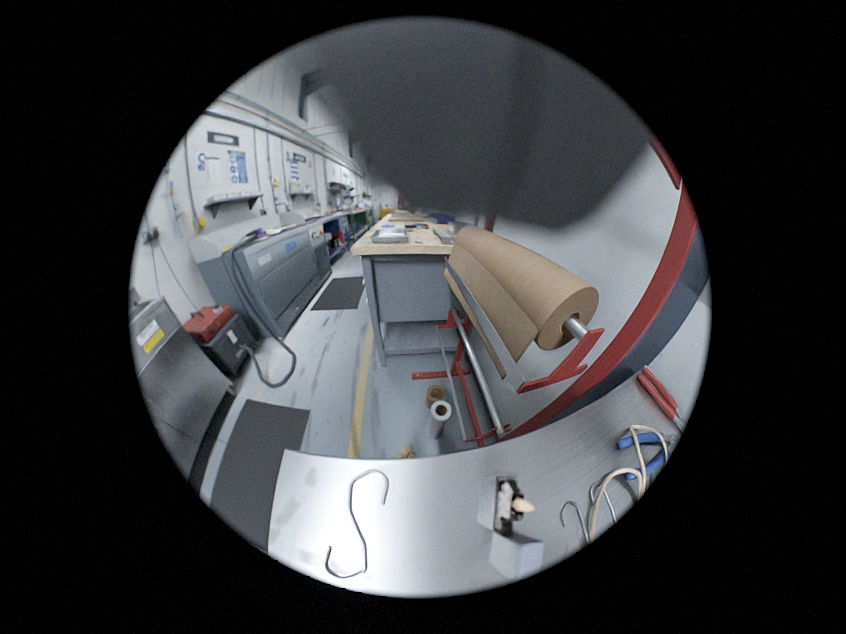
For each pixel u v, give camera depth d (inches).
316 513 2.47
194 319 27.03
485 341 13.23
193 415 14.81
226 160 30.31
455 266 20.71
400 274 32.54
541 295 7.77
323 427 30.75
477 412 36.17
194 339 24.71
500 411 30.04
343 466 3.95
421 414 35.95
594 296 6.69
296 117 60.09
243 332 38.52
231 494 10.72
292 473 3.31
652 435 2.43
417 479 3.85
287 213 73.31
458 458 4.41
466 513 2.89
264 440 24.14
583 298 6.65
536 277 8.47
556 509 2.32
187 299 27.57
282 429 27.73
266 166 54.68
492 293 12.53
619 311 9.73
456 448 29.23
